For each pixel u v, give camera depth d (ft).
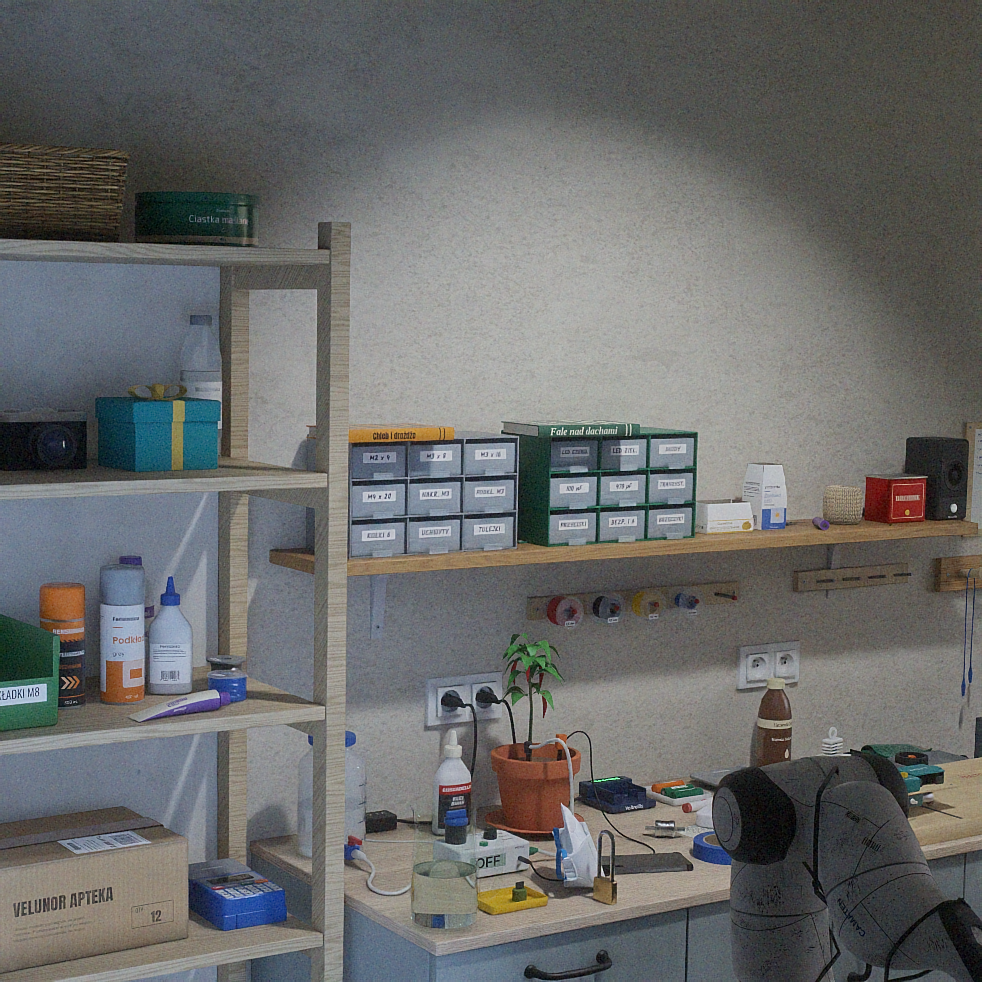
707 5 11.614
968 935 6.070
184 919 9.141
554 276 11.179
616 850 10.342
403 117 10.547
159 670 9.345
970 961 6.013
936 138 12.742
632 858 10.078
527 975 9.079
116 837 9.094
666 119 11.520
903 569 12.844
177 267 9.886
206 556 10.115
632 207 11.440
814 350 12.317
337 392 9.063
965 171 12.914
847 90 12.281
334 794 9.242
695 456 11.181
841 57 12.230
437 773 10.559
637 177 11.441
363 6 10.355
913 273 12.733
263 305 10.188
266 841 10.393
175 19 9.780
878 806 6.431
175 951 8.976
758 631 12.265
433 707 10.945
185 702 8.903
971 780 11.918
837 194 12.310
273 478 8.927
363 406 10.568
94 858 8.839
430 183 10.676
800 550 12.399
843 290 12.408
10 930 8.625
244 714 8.964
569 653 11.471
